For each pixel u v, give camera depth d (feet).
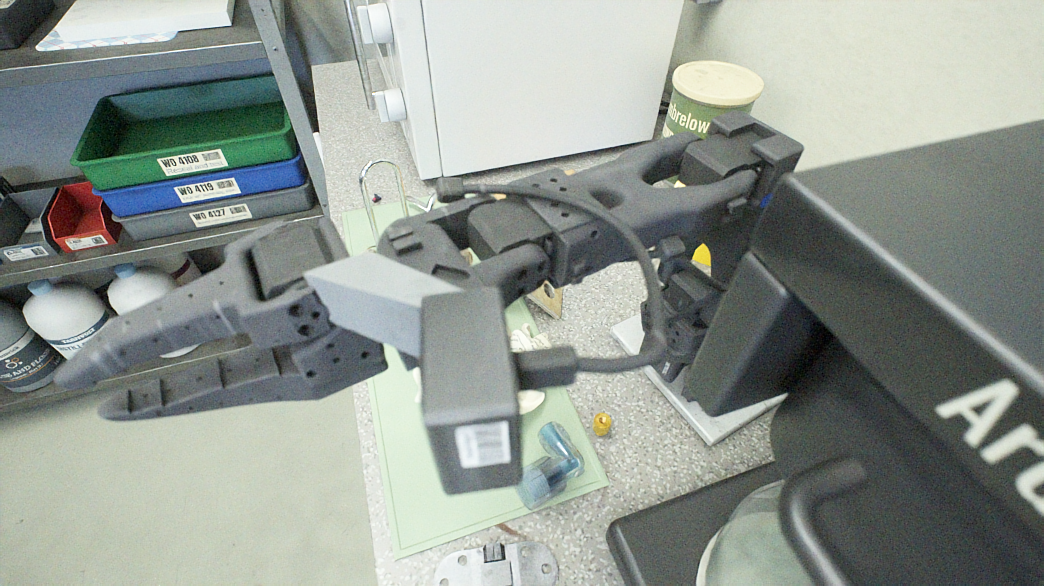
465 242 0.778
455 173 2.197
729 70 2.060
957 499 0.401
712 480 1.319
